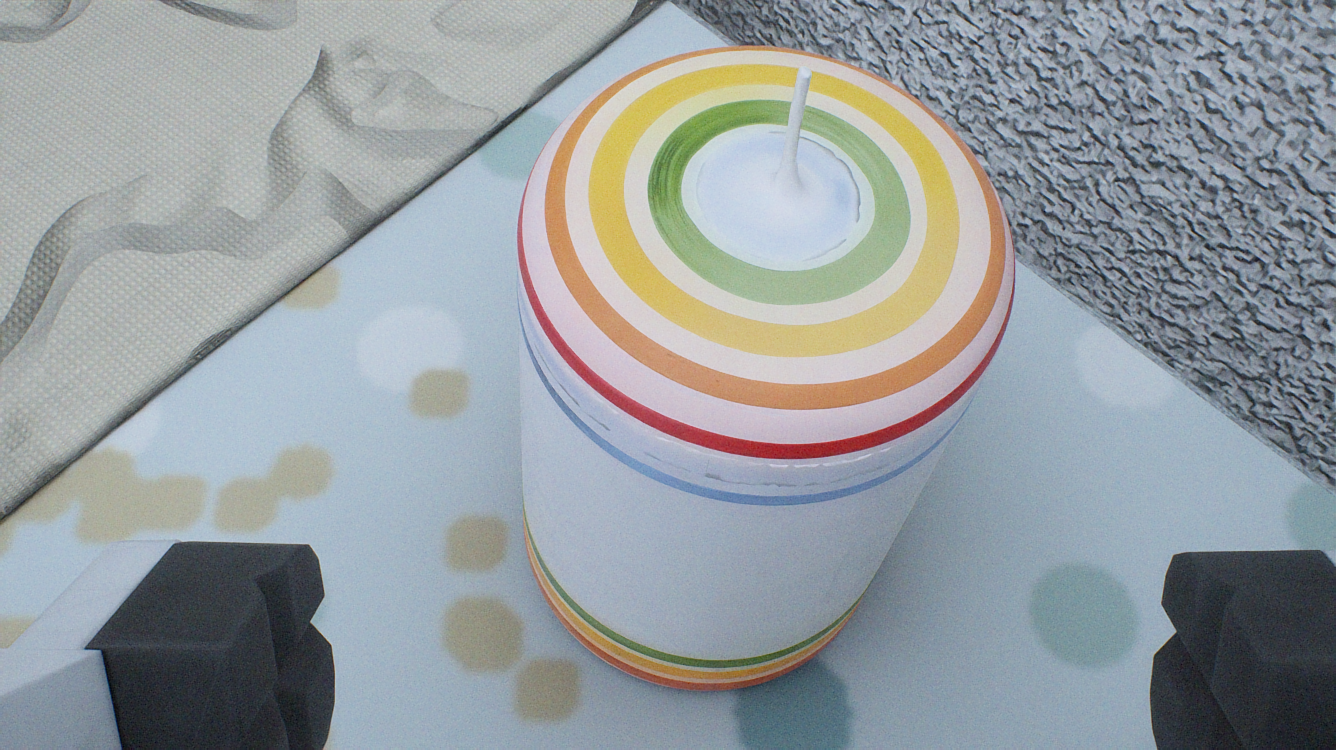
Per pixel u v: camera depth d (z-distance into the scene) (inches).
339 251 8.68
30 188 8.67
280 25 9.70
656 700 7.25
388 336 8.39
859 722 7.29
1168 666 3.76
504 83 9.62
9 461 7.62
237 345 8.25
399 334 8.40
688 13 10.43
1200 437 8.53
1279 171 9.64
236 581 3.48
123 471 7.71
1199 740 3.58
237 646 3.23
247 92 9.31
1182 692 3.64
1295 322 10.36
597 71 9.84
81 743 3.17
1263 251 10.18
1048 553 7.97
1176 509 8.22
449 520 7.73
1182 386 8.74
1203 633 3.49
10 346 8.02
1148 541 8.08
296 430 7.96
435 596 7.46
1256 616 3.24
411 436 8.01
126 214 8.64
